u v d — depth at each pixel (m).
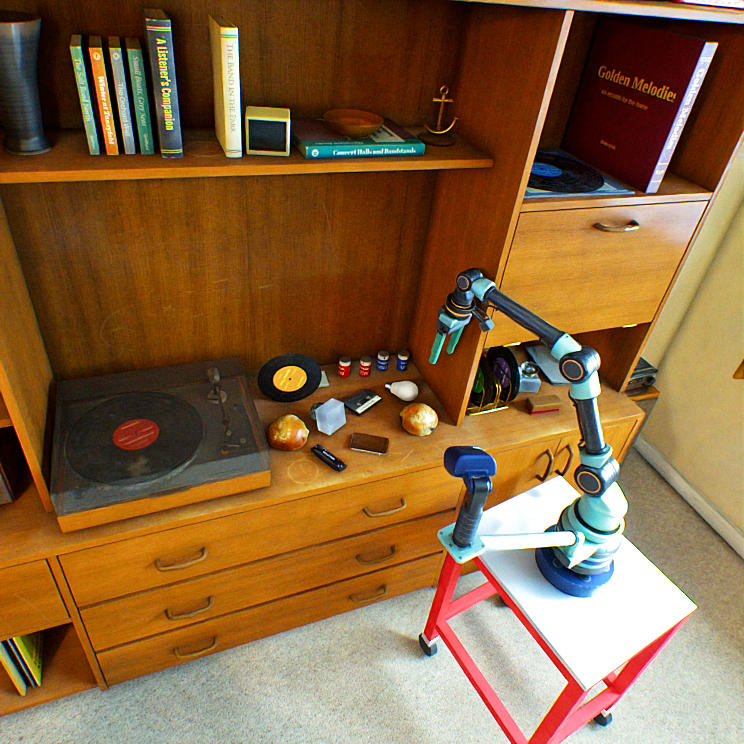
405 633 1.848
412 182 1.485
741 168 1.932
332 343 1.711
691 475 2.398
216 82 1.082
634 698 1.756
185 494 1.248
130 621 1.414
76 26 1.042
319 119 1.277
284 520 1.397
